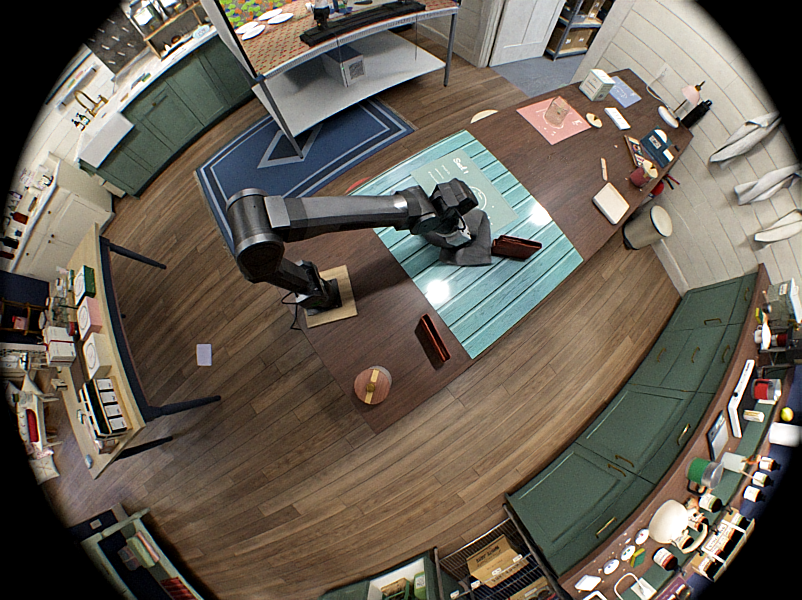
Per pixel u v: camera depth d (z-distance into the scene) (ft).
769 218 2.043
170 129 5.038
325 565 4.289
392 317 2.260
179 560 3.957
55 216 3.538
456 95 6.317
